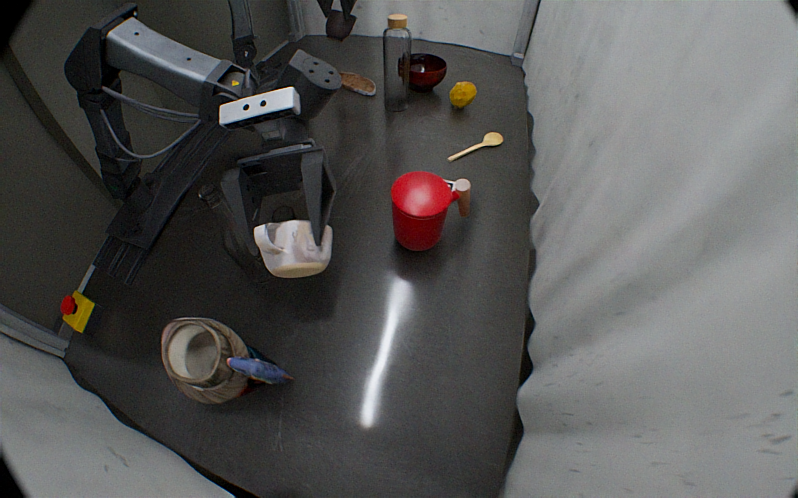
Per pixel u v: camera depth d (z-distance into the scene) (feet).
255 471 1.102
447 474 1.152
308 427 1.237
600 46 1.048
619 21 0.883
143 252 1.600
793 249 0.240
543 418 1.060
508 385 1.365
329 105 2.442
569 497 0.655
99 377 1.200
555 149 1.640
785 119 0.229
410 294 1.596
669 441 0.429
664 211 0.644
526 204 1.934
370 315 1.531
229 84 1.013
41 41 1.755
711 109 0.437
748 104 0.332
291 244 1.114
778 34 0.198
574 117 1.401
